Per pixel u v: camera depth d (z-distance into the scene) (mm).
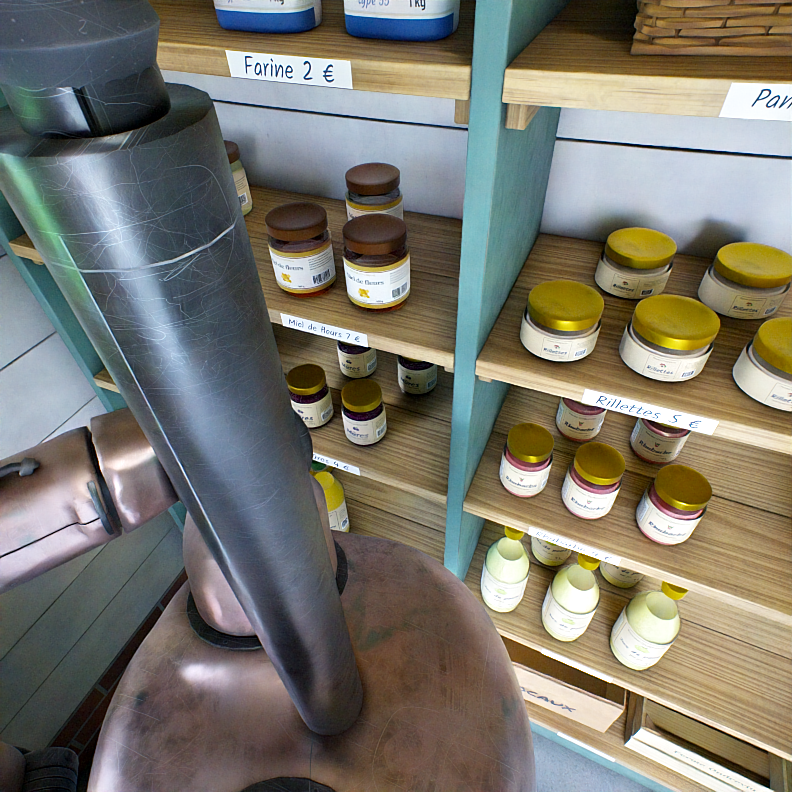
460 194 852
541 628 1087
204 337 146
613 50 435
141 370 149
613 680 1026
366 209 763
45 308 981
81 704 1404
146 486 394
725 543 773
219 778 395
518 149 540
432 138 812
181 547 1610
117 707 451
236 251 143
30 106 111
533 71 411
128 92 114
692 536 783
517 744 426
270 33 537
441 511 1289
